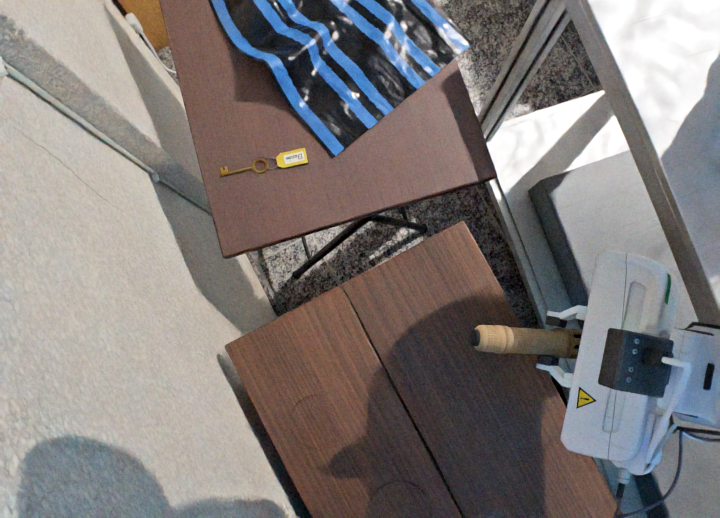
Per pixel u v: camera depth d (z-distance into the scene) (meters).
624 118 0.640
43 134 0.520
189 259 0.843
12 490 0.259
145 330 0.535
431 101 0.777
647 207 1.146
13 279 0.354
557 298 1.223
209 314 0.796
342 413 0.691
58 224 0.461
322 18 0.788
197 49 0.790
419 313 0.707
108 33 0.840
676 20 0.619
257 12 0.769
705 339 0.404
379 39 0.771
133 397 0.438
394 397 0.693
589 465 0.679
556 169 1.262
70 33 0.617
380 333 0.704
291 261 1.498
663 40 0.616
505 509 0.673
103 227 0.561
